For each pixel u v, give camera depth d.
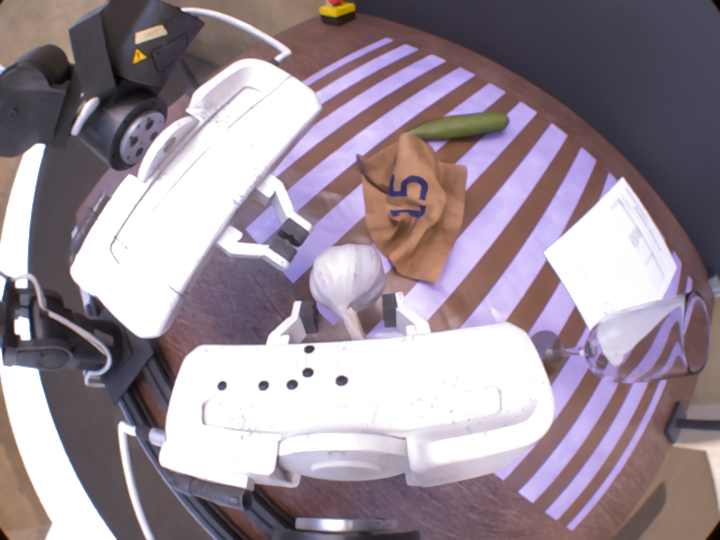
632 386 0.230
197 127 0.138
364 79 0.439
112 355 0.262
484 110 0.392
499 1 0.304
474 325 0.292
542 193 0.334
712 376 0.274
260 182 0.163
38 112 0.057
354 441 0.086
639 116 0.256
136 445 0.903
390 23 0.525
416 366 0.124
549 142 0.363
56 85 0.059
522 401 0.095
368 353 0.134
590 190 0.329
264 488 0.252
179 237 0.132
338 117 0.409
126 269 0.117
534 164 0.351
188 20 0.095
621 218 0.306
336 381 0.121
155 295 0.124
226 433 0.101
